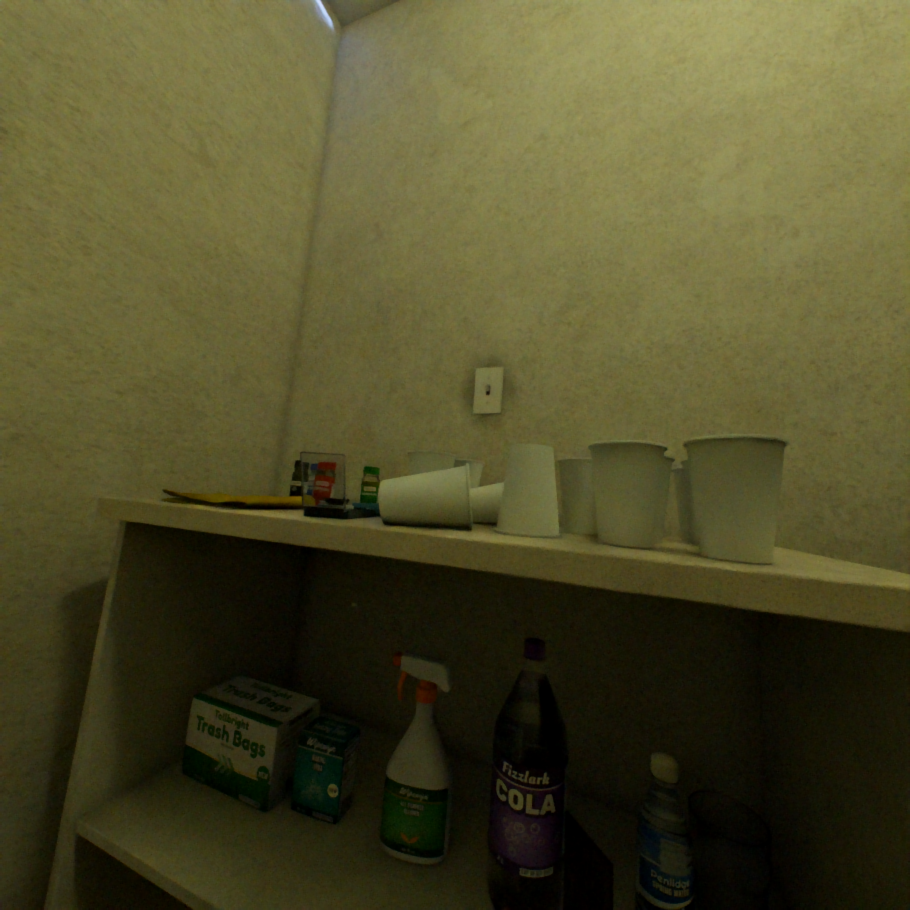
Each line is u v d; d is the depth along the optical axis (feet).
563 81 3.197
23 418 2.060
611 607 2.468
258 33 3.333
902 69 2.368
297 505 2.291
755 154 2.588
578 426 2.717
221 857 1.778
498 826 1.655
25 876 2.104
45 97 2.114
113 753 2.058
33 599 2.110
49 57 2.125
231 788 2.128
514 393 2.922
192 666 2.437
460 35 3.673
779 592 0.988
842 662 1.380
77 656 2.289
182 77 2.767
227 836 1.886
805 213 2.430
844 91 2.460
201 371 2.937
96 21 2.311
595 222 2.908
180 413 2.801
